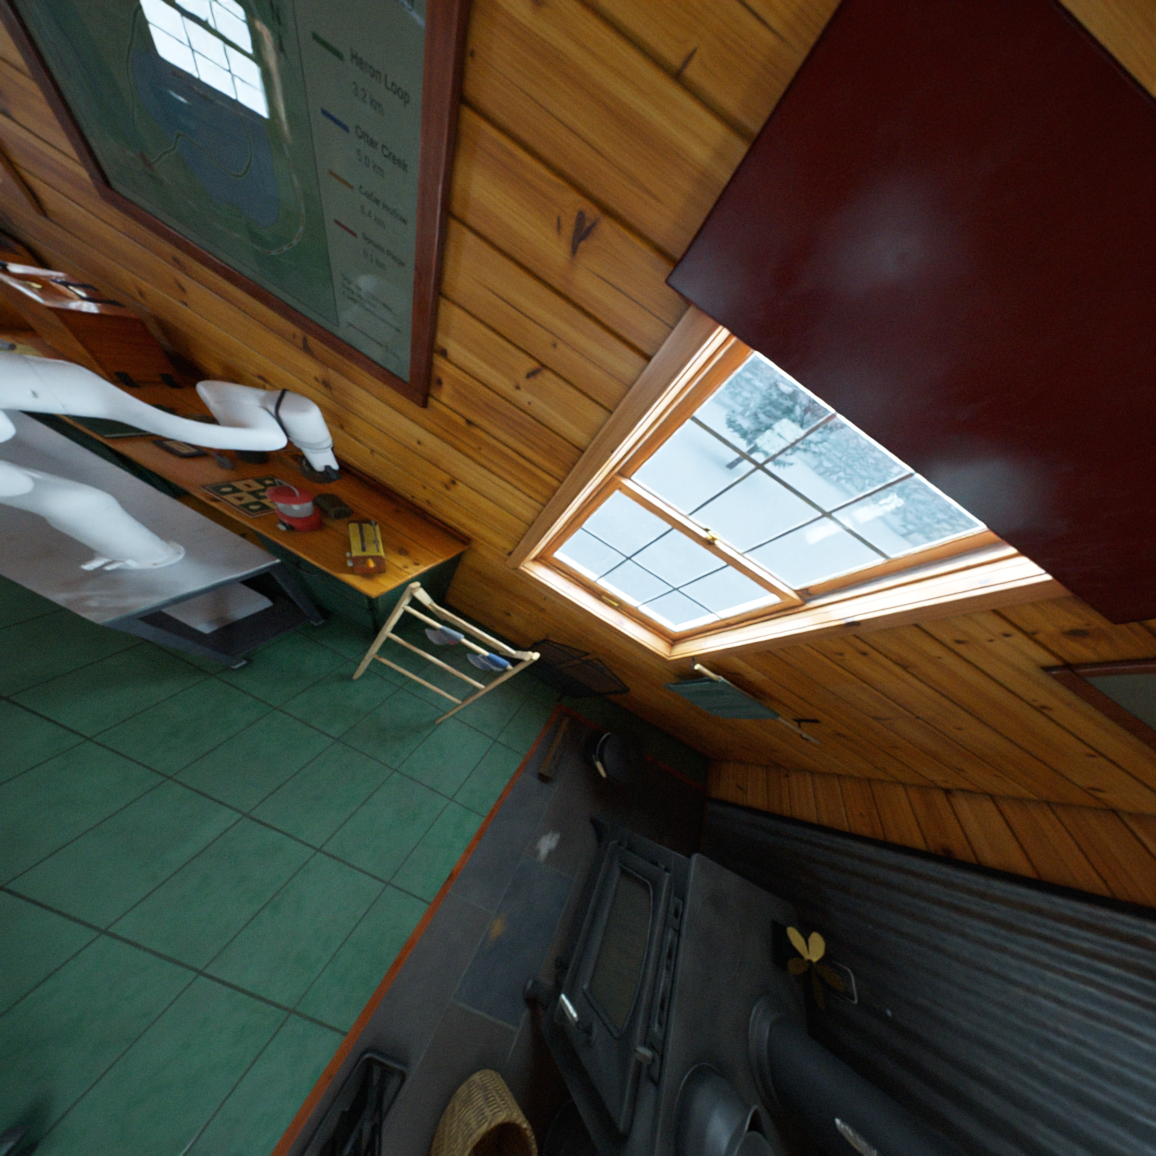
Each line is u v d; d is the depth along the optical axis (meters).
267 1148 0.717
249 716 1.151
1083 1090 0.648
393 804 1.183
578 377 0.598
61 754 0.916
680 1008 0.735
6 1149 0.585
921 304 0.329
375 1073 0.826
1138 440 0.337
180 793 0.971
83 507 0.542
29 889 0.775
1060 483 0.386
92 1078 0.681
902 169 0.280
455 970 1.002
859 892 1.091
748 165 0.312
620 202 0.413
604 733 1.782
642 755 1.542
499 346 0.614
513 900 1.168
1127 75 0.223
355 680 1.379
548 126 0.390
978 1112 0.701
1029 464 0.384
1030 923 0.831
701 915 0.879
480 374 0.674
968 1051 0.759
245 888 0.919
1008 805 1.027
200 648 0.928
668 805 1.689
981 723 0.844
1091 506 0.390
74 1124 0.648
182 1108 0.703
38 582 0.622
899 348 0.357
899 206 0.294
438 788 1.276
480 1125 0.772
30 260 0.959
